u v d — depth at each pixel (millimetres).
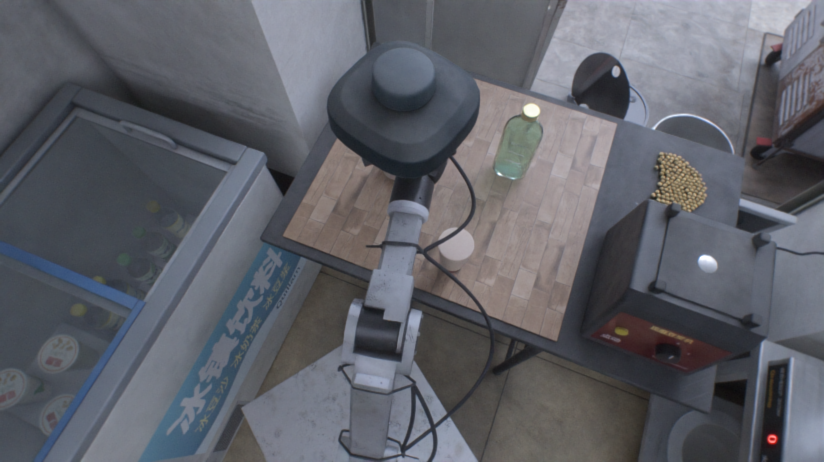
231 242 996
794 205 1260
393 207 616
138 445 933
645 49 2177
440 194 931
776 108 1866
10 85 968
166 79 1107
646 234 688
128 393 839
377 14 1628
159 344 877
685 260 669
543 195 933
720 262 668
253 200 1021
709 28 2236
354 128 559
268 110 1051
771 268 670
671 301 648
